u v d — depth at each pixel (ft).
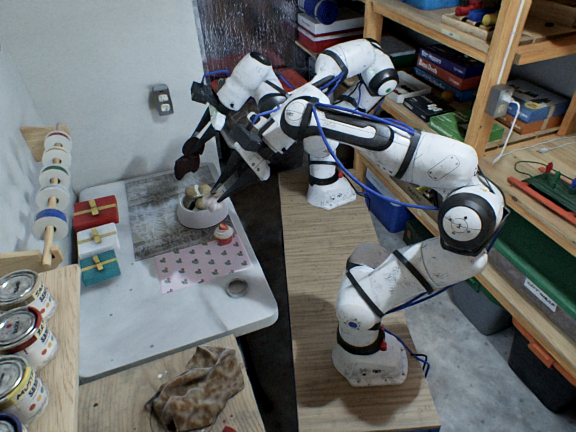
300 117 2.954
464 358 6.314
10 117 4.043
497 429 5.527
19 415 1.881
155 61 5.202
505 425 5.564
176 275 4.487
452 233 2.596
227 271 4.509
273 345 6.574
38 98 4.985
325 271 5.069
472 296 6.480
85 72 4.998
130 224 5.146
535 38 4.944
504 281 5.739
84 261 4.346
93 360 3.737
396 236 8.415
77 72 4.968
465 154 2.678
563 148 5.716
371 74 4.592
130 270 4.566
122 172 5.911
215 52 9.166
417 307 7.056
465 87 6.787
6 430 1.696
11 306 2.206
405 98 6.758
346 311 3.150
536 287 5.198
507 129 6.165
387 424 3.671
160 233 5.001
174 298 4.247
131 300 4.245
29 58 4.719
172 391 3.288
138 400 3.374
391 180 7.646
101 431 3.199
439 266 2.888
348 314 3.144
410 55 8.035
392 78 4.532
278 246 8.292
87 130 5.400
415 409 3.764
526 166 5.413
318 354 4.210
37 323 2.079
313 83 4.236
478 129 5.309
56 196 3.440
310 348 4.265
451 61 6.843
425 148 2.756
